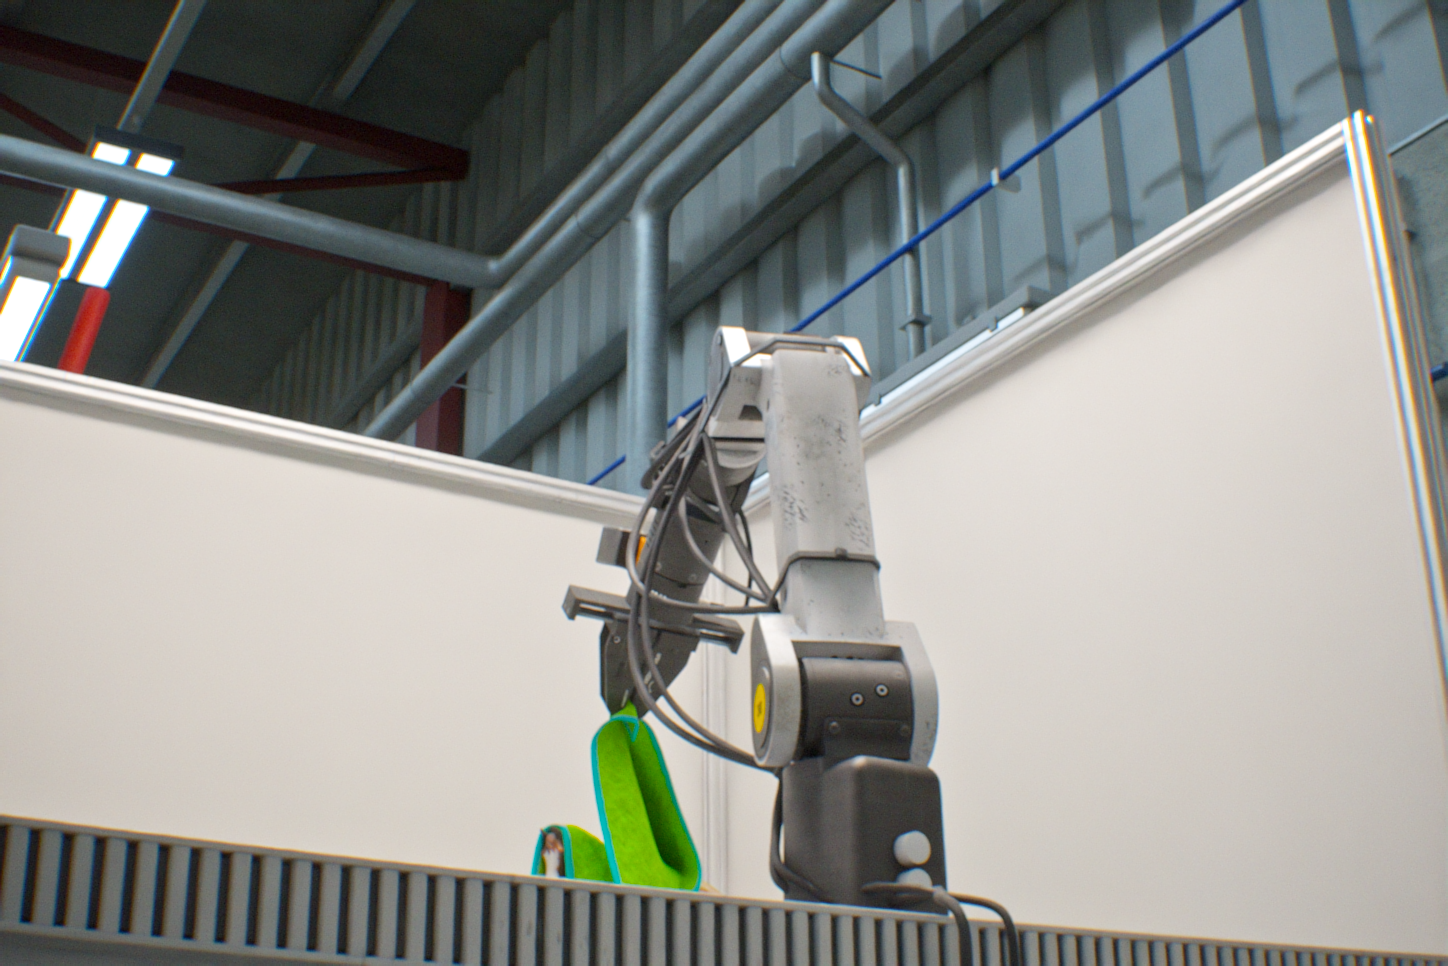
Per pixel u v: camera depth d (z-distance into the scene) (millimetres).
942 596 1762
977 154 5032
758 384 1168
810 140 5873
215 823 1739
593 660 2021
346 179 8454
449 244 8869
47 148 6043
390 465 1964
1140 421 1569
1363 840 1275
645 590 1162
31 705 1684
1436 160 3431
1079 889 1517
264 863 722
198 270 10230
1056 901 1538
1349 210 1405
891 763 958
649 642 1140
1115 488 1580
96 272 7769
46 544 1743
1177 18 4431
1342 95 3842
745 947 825
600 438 6849
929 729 992
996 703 1660
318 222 6473
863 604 1039
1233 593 1435
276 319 10789
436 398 7384
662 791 1503
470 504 2006
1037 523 1661
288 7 8047
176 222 8002
